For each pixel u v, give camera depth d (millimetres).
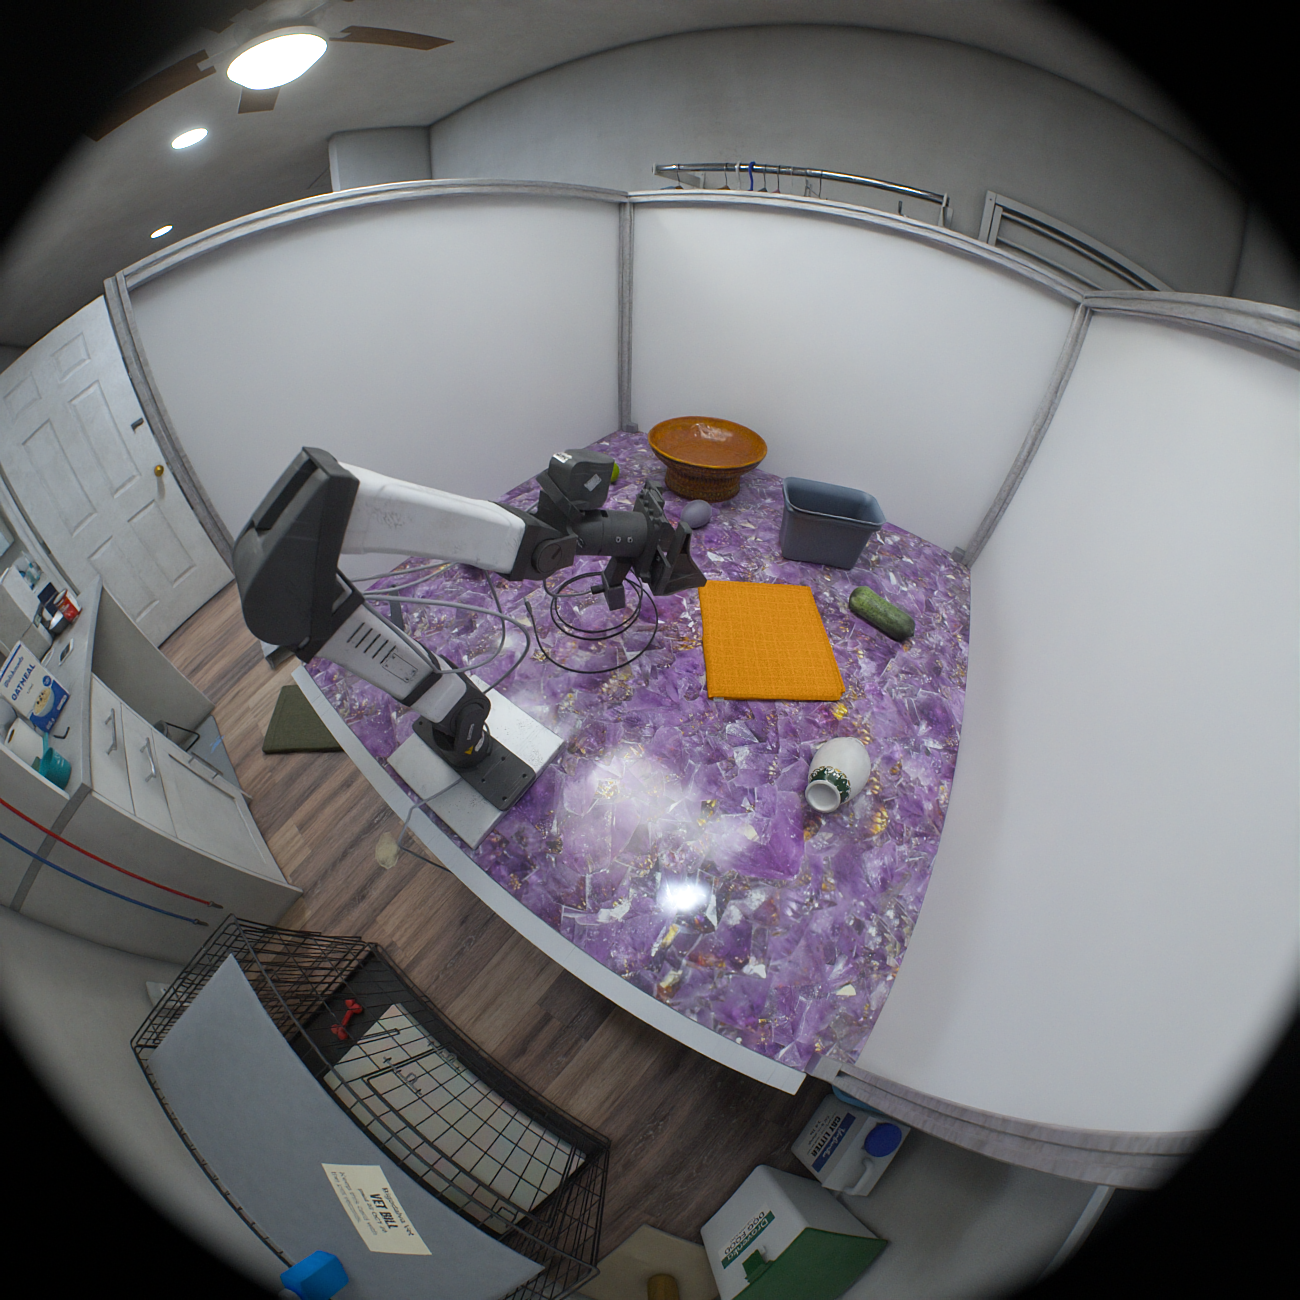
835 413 889
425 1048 727
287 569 205
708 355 967
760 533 912
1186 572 174
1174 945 74
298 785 1244
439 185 405
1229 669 109
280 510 226
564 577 797
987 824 383
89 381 627
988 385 623
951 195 640
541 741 559
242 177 722
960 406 694
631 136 967
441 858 461
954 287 534
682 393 1088
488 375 773
